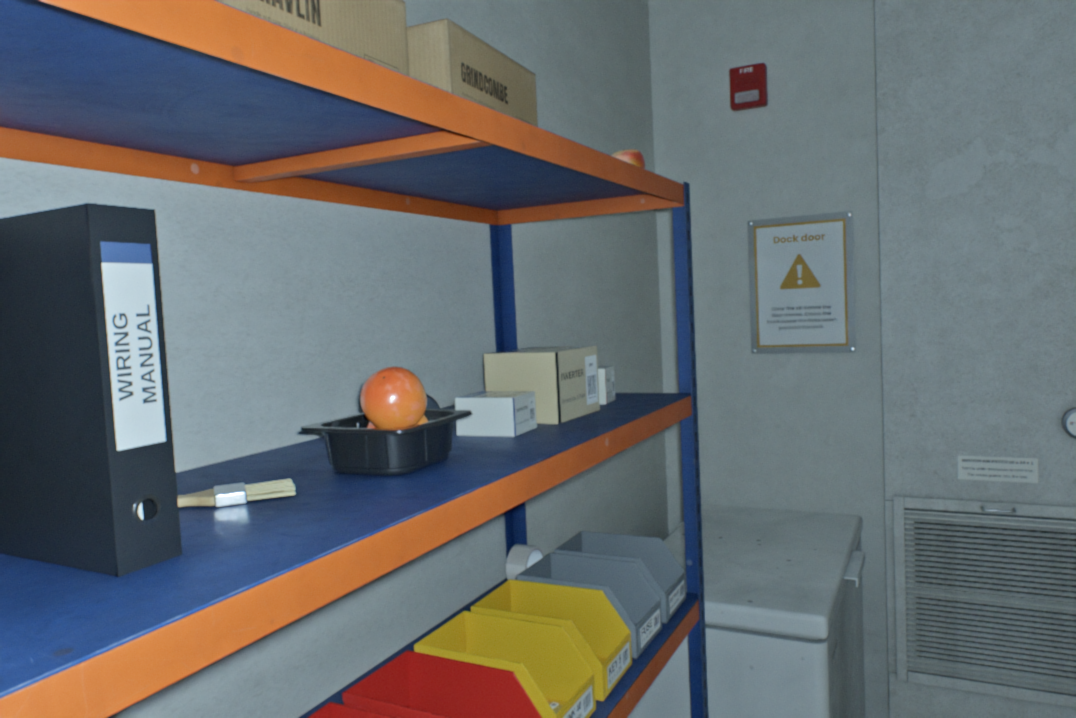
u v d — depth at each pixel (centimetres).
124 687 50.3
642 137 279.7
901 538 241.6
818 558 223.1
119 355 63.7
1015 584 228.9
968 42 224.6
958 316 231.1
